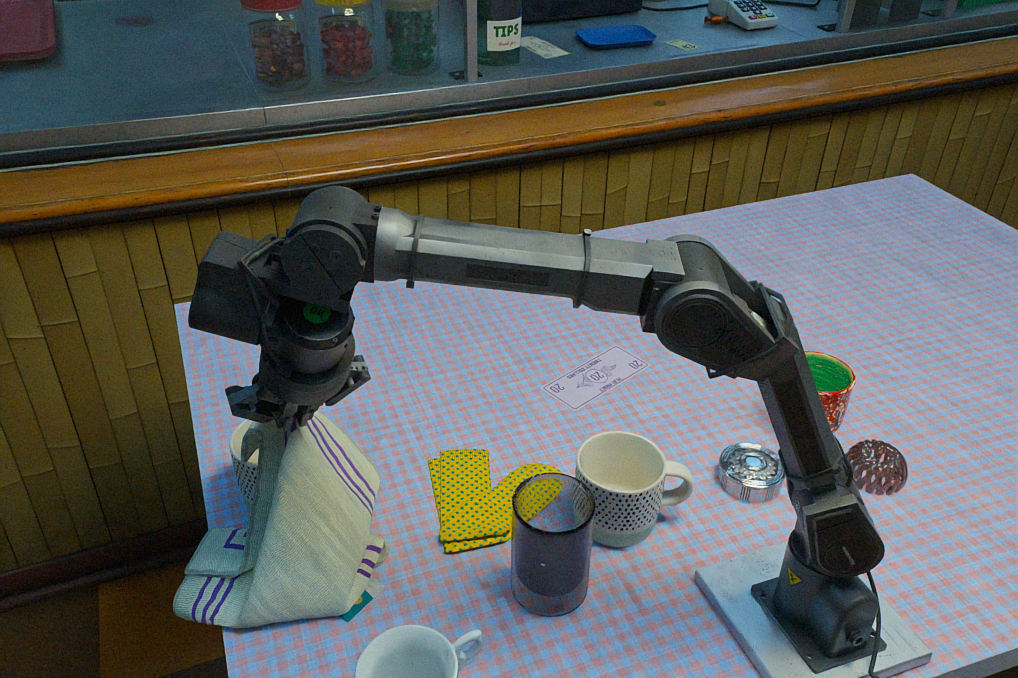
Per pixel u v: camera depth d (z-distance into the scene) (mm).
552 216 1907
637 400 1180
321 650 863
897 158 2206
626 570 948
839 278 1446
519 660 858
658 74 1998
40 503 1811
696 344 670
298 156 1662
